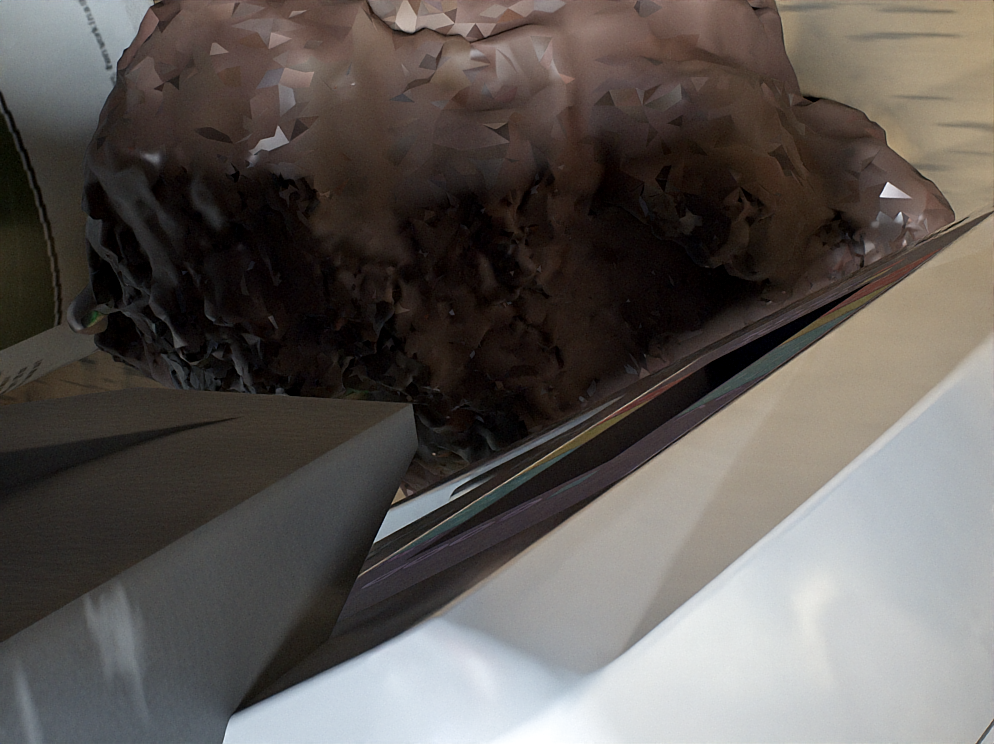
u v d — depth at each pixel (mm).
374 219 237
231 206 236
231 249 239
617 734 58
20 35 355
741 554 67
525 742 57
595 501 71
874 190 247
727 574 66
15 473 71
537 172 238
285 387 243
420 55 243
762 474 74
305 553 69
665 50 249
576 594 63
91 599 54
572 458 104
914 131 260
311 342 242
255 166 234
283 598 67
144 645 57
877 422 80
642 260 248
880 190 247
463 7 248
